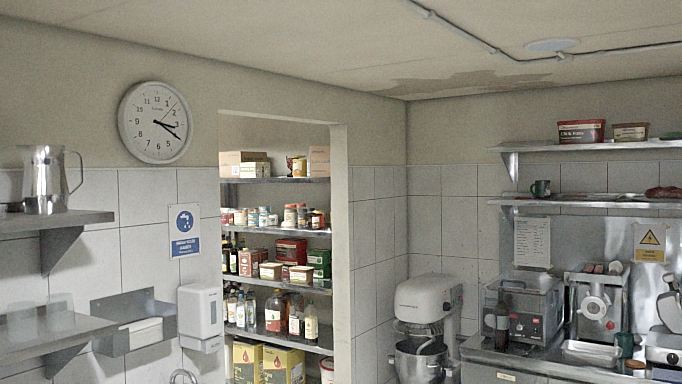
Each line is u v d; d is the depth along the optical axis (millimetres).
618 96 2890
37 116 1592
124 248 1838
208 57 2124
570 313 3011
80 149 1705
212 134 2172
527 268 3197
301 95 2658
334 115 2902
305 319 3664
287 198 4249
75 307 1693
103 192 1771
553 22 1691
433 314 2991
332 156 3071
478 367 2712
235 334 3987
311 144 4090
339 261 3076
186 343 2008
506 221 3256
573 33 1836
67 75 1667
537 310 2660
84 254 1717
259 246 4445
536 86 3048
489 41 1936
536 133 3144
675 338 2499
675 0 1478
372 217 3248
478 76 2681
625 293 2714
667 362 2371
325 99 2830
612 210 2931
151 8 1475
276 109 2501
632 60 2327
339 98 2941
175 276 2021
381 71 2499
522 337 2705
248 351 3979
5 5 1420
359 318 3133
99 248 1761
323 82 2786
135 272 1875
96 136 1750
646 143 2566
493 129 3288
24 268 1562
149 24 1634
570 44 1972
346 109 3000
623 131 2680
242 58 2156
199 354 2122
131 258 1862
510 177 3240
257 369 3981
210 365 2170
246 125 4467
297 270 3664
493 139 3291
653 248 2817
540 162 3139
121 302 1827
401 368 3069
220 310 2014
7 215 1408
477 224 3371
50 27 1621
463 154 3405
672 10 1575
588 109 2978
